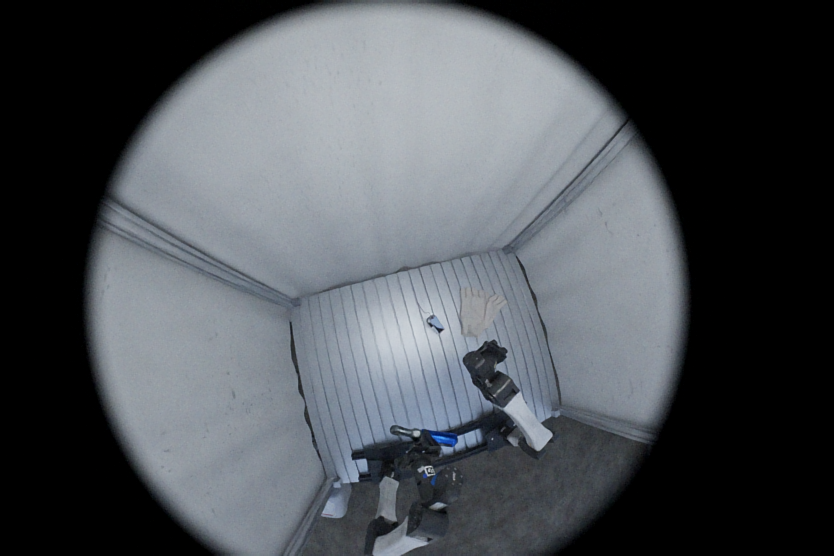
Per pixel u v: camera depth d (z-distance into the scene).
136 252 0.217
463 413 0.774
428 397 0.813
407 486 1.368
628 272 0.352
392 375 0.835
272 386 0.638
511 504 1.208
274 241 0.485
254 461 0.407
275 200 0.361
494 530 1.128
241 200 0.317
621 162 0.260
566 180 0.443
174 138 0.138
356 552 1.140
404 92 0.204
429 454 0.394
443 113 0.250
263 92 0.153
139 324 0.214
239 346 0.535
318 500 0.554
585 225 0.487
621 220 0.335
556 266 0.687
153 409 0.195
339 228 0.520
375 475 0.688
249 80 0.129
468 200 0.518
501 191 0.487
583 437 1.303
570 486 1.151
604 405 0.468
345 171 0.343
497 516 1.183
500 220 0.679
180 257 0.317
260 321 0.675
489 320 0.858
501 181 0.442
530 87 0.180
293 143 0.249
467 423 0.760
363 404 0.808
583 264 0.542
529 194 0.518
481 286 0.922
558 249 0.655
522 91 0.192
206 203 0.278
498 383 0.416
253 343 0.612
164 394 0.232
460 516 1.231
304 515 0.459
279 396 0.672
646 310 0.304
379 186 0.403
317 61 0.137
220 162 0.222
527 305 0.879
